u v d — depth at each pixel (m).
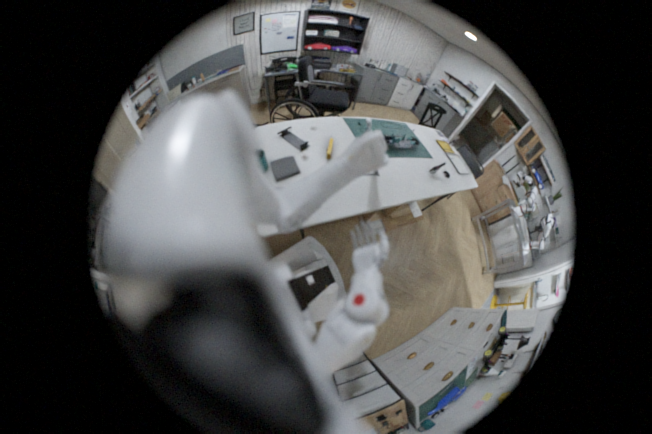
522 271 0.901
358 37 1.041
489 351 0.324
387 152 0.782
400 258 1.359
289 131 0.739
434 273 1.353
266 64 1.313
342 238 1.349
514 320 0.420
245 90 1.489
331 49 1.310
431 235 1.503
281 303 0.121
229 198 0.057
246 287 0.083
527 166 0.728
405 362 0.746
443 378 0.377
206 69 0.816
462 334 0.676
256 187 0.204
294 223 0.364
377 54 1.437
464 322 0.807
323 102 1.210
